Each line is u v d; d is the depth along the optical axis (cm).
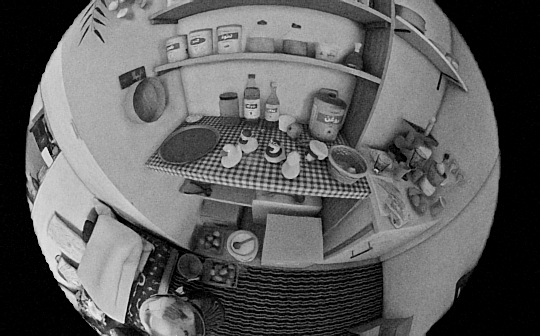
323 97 58.8
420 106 51.5
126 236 55.4
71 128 15.8
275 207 102.3
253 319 66.0
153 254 72.7
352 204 57.2
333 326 54.1
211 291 81.2
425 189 50.4
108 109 29.0
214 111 82.8
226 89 72.3
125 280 39.3
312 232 83.3
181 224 87.6
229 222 109.2
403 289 45.2
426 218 40.4
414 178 58.1
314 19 40.4
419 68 36.1
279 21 44.1
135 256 55.5
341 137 72.9
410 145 57.5
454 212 27.6
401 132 69.0
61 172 45.4
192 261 94.8
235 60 60.4
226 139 67.0
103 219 54.1
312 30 44.8
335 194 49.4
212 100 77.7
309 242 78.5
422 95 46.2
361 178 51.6
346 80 58.7
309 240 79.4
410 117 59.6
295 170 48.7
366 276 83.9
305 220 89.6
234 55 41.8
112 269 34.4
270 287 87.5
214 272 92.2
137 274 51.0
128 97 33.9
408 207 47.5
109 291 22.9
